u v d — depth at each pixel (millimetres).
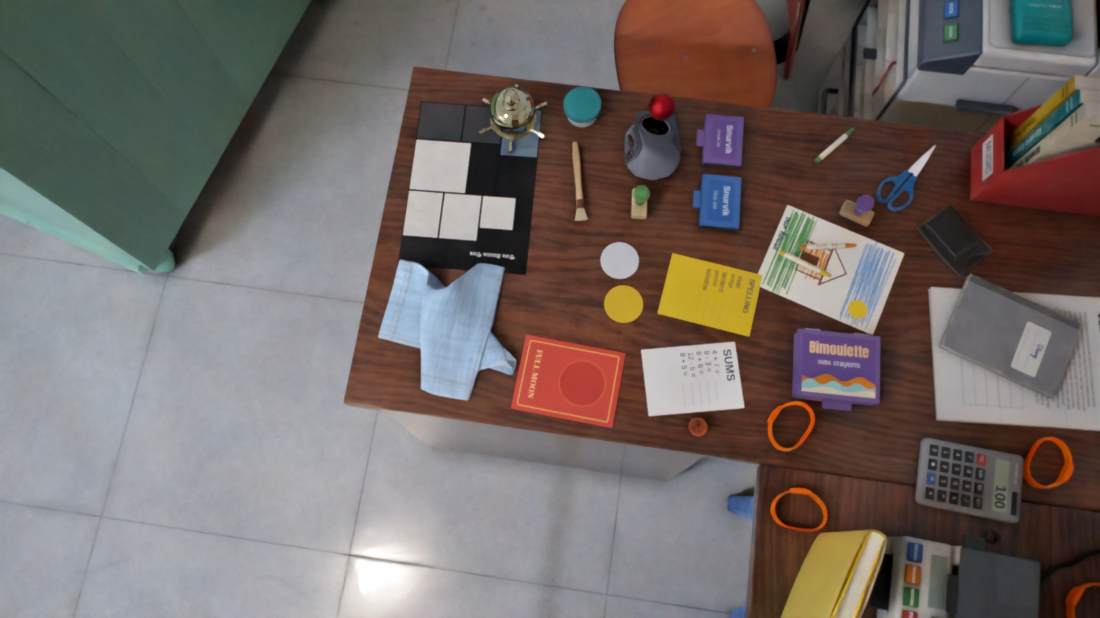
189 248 2249
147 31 1748
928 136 1469
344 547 2034
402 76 2371
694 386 1361
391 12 2427
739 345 1379
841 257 1413
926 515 1300
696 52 1833
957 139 1466
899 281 1401
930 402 1346
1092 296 1386
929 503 1293
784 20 2389
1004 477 1294
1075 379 1348
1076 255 1405
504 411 1359
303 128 2335
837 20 2385
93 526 2062
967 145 1463
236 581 2019
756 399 1354
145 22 1732
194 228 2264
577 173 1454
